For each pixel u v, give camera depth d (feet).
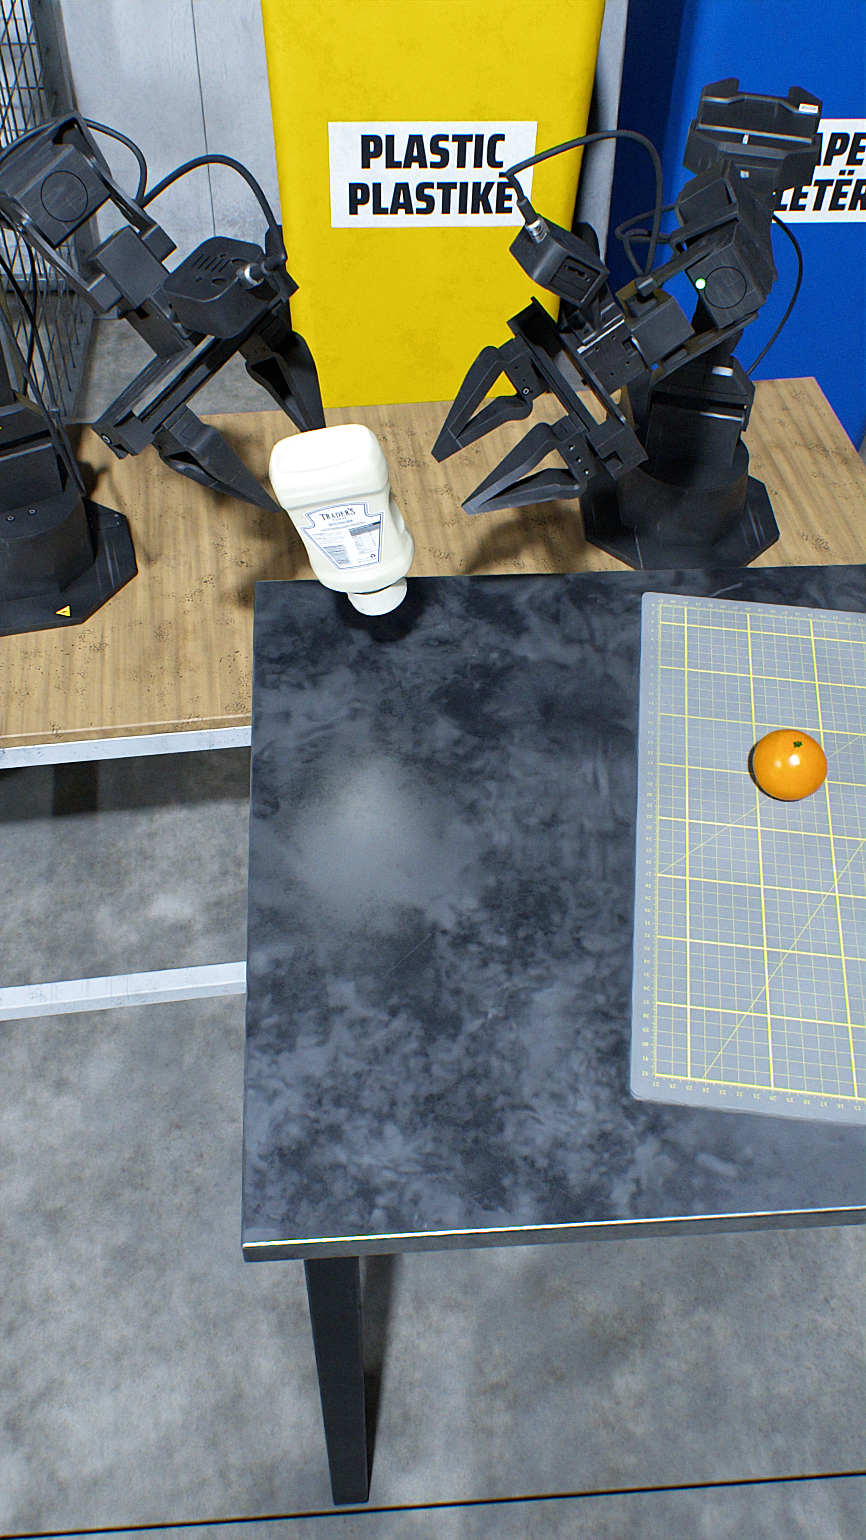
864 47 6.195
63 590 4.335
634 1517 4.396
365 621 3.507
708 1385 4.669
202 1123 5.248
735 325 2.798
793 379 5.290
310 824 3.066
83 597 4.317
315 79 6.130
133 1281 4.845
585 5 5.967
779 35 6.126
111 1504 4.377
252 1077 2.651
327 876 2.973
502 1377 4.667
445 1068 2.676
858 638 3.505
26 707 4.039
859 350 7.486
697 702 3.338
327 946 2.854
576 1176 2.537
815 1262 4.960
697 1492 4.449
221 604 4.357
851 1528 4.393
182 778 6.383
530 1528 4.366
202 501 4.696
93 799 6.284
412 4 5.910
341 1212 2.479
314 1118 2.598
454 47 6.064
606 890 2.969
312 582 3.600
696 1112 2.629
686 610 3.556
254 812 3.084
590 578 3.642
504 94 6.244
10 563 4.189
